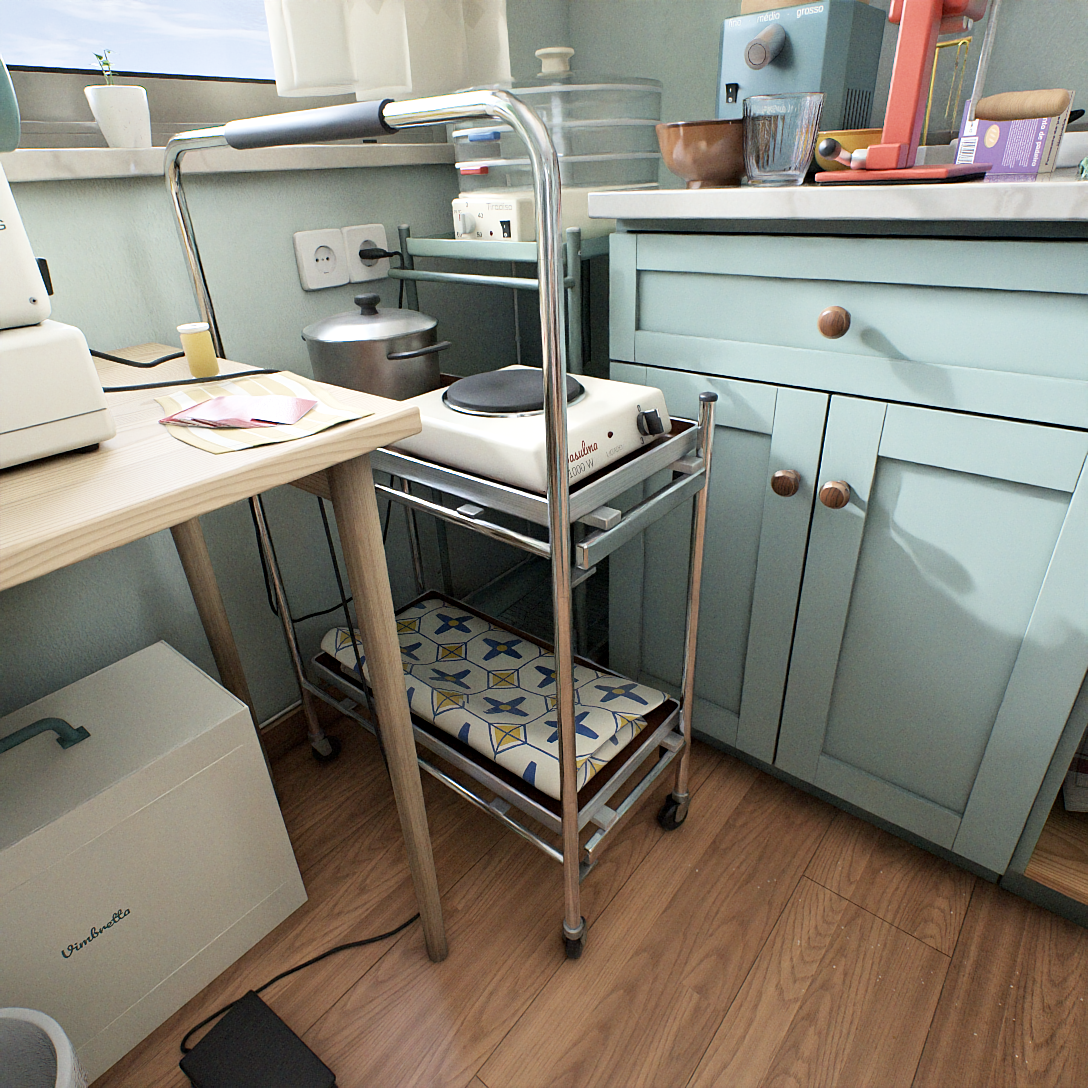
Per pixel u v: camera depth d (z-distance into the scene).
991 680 0.807
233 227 0.951
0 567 0.380
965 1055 0.792
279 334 1.043
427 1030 0.840
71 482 0.460
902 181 0.653
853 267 0.726
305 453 0.507
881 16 0.905
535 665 1.094
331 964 0.916
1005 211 0.604
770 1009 0.844
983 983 0.859
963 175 0.690
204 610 0.957
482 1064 0.806
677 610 1.074
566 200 0.954
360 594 0.640
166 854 0.799
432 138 1.234
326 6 0.857
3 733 0.807
